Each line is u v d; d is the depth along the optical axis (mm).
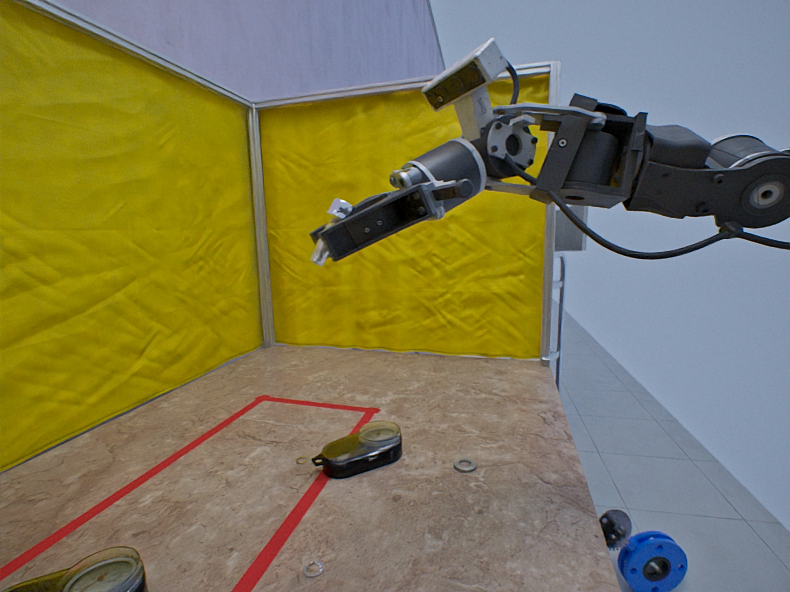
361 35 2324
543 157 871
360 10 2298
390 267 998
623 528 1086
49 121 578
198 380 858
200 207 879
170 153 790
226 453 565
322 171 1011
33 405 565
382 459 523
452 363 931
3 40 520
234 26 1145
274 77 1371
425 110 917
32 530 417
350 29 2133
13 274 539
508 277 933
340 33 1987
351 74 2160
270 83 1346
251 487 487
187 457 556
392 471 514
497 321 949
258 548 390
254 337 1072
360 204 359
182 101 819
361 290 1035
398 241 985
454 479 494
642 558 1105
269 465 533
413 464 528
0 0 515
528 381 808
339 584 348
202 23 1014
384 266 1005
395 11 3188
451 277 960
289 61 1474
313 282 1074
